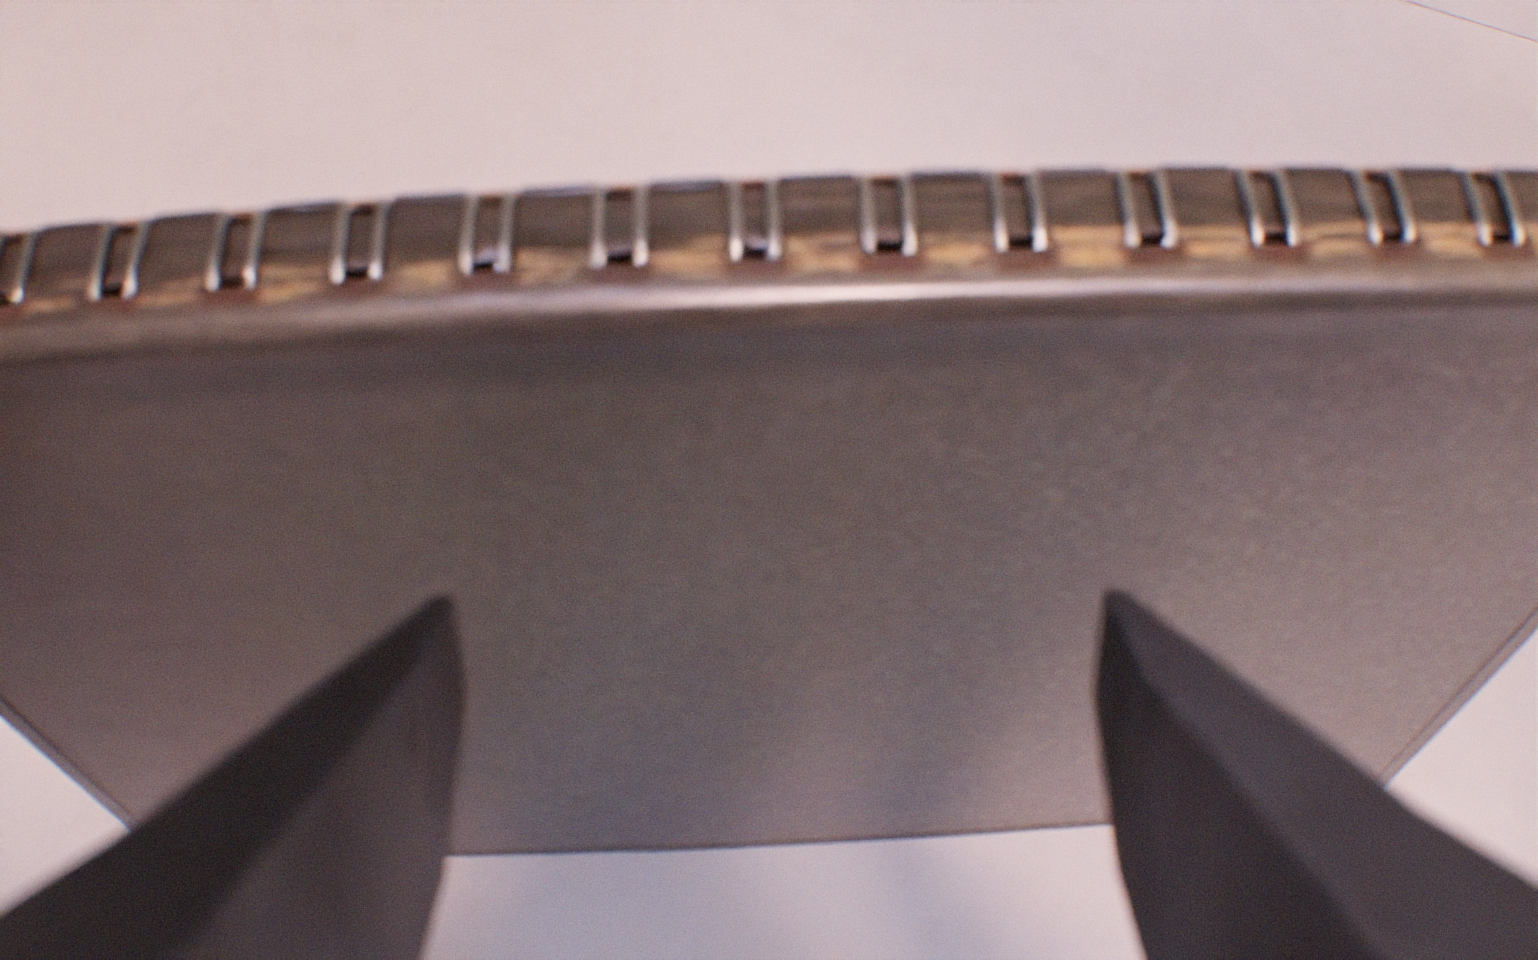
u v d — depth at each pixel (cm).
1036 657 22.3
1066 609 20.9
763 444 16.9
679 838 29.1
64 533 17.9
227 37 40.3
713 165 37.8
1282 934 8.8
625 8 40.4
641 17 40.2
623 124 38.4
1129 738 11.4
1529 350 15.9
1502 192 15.4
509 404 16.0
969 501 18.2
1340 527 19.2
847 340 15.3
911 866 29.7
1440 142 38.2
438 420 16.2
